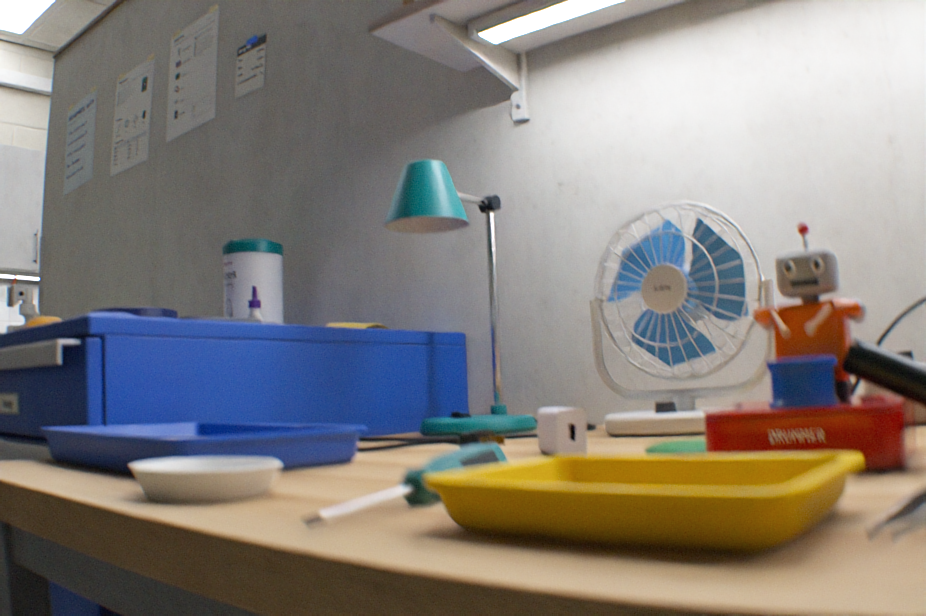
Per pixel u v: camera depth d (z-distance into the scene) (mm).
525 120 1156
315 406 958
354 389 1012
